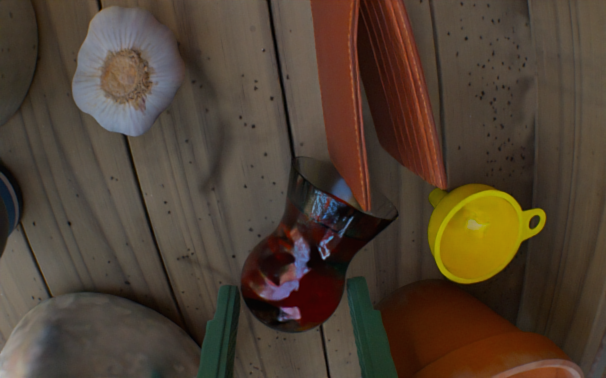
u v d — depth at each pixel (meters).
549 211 0.289
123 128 0.188
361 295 0.244
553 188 0.280
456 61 0.265
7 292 0.282
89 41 0.172
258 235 0.289
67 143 0.252
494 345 0.203
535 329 0.322
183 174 0.269
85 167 0.259
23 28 0.199
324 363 0.338
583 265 0.250
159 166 0.265
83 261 0.281
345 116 0.201
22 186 0.257
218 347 0.210
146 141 0.259
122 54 0.170
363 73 0.252
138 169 0.264
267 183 0.278
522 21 0.260
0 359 0.209
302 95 0.262
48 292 0.288
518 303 0.346
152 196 0.271
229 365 0.205
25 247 0.272
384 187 0.290
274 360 0.330
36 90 0.237
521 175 0.301
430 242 0.242
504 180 0.300
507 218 0.248
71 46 0.232
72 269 0.282
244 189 0.278
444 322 0.250
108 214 0.272
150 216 0.276
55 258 0.278
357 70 0.173
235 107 0.259
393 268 0.313
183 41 0.242
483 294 0.335
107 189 0.266
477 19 0.257
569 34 0.223
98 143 0.255
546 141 0.279
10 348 0.213
